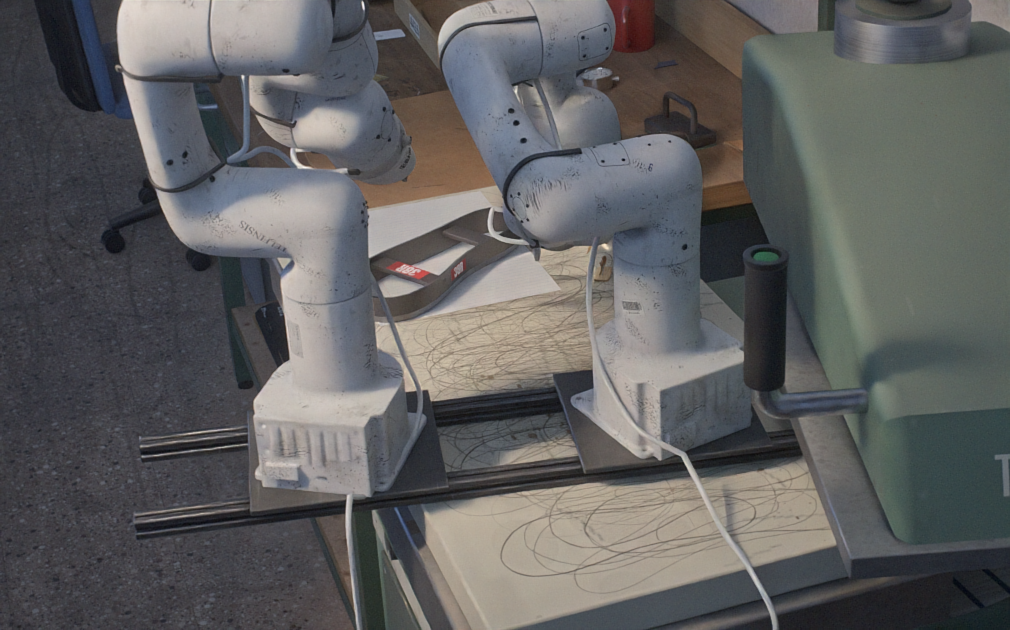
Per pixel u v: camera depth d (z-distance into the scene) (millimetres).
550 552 1569
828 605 1561
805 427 1598
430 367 1870
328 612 3091
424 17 3158
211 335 4009
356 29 1544
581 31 1691
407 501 1638
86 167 4905
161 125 1482
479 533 1598
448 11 3154
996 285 1541
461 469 1692
